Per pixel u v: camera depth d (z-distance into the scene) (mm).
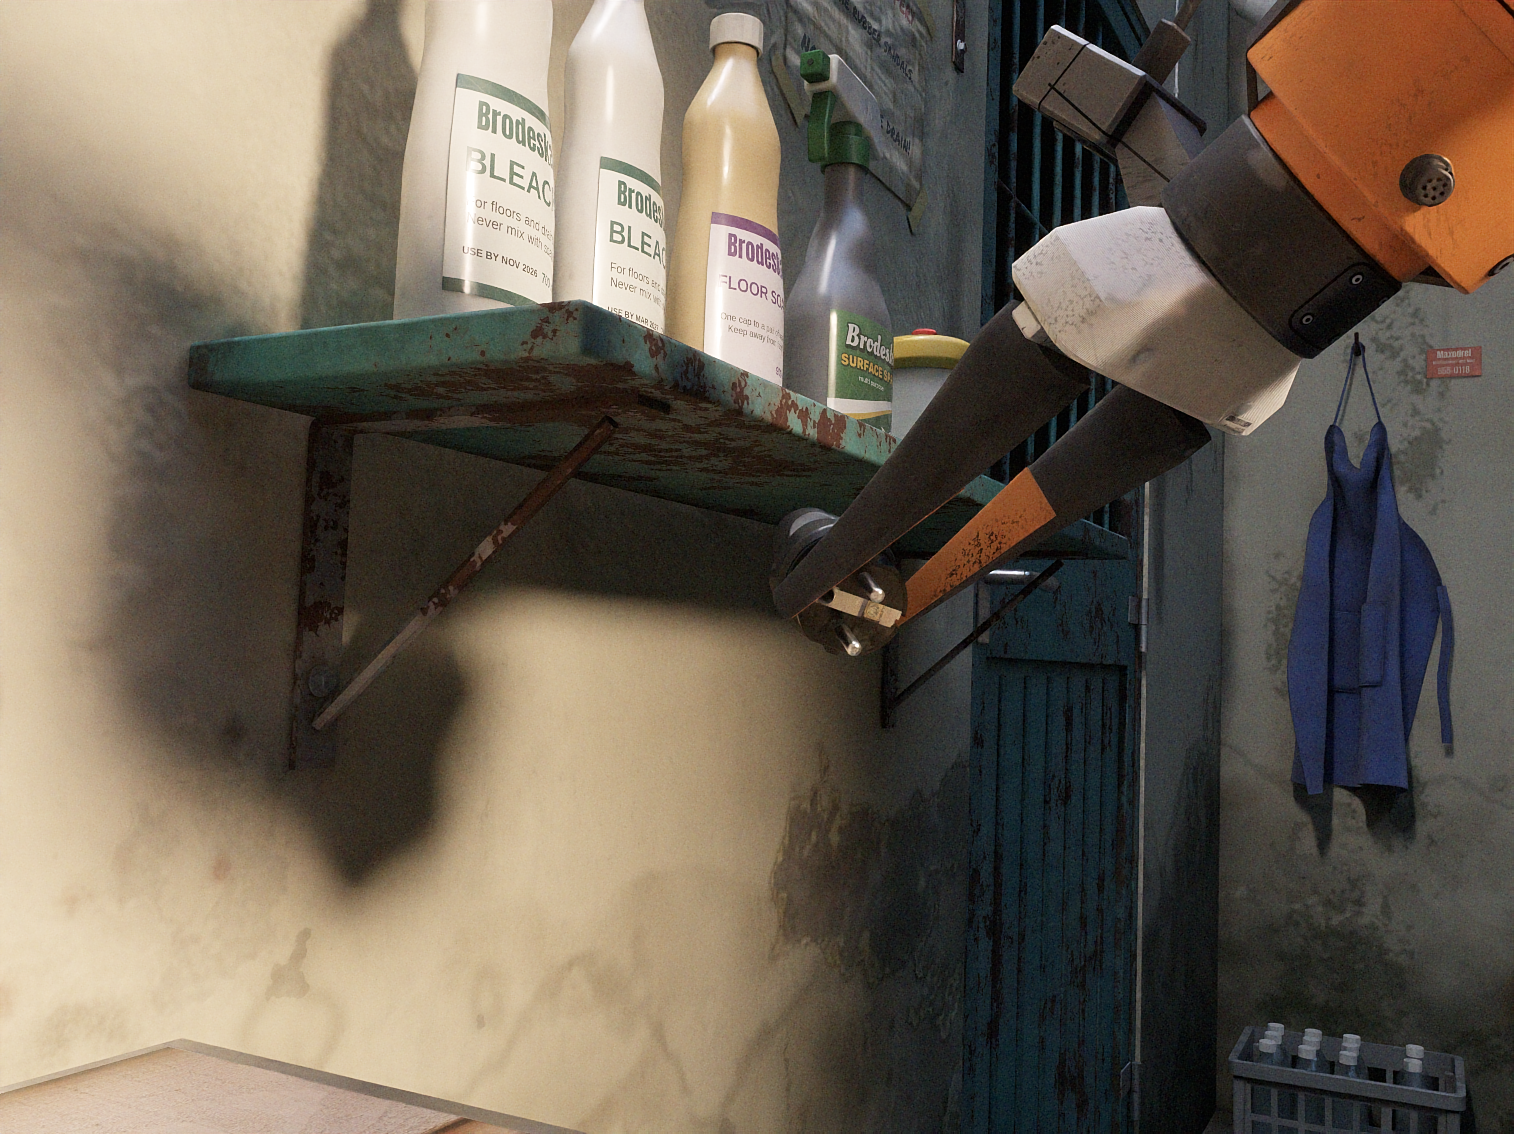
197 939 566
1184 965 2555
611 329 484
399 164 673
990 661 1592
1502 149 312
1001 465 1647
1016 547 451
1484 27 304
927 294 1334
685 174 766
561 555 794
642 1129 872
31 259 501
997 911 1603
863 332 869
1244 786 2898
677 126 911
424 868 690
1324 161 336
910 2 1286
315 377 527
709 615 950
